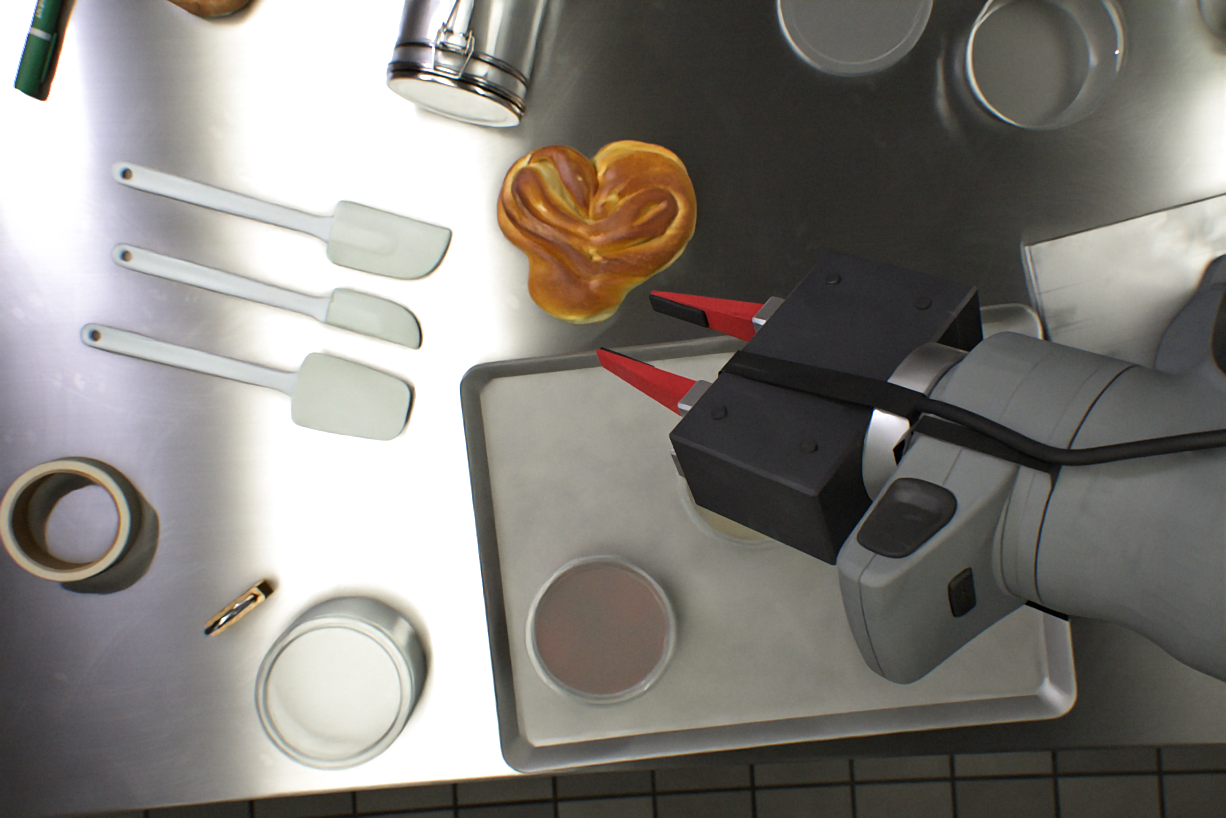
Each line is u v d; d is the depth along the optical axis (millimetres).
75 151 941
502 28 842
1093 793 1896
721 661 974
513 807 1886
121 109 939
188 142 942
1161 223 947
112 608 967
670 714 976
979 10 943
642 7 939
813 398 449
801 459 431
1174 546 359
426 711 977
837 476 426
